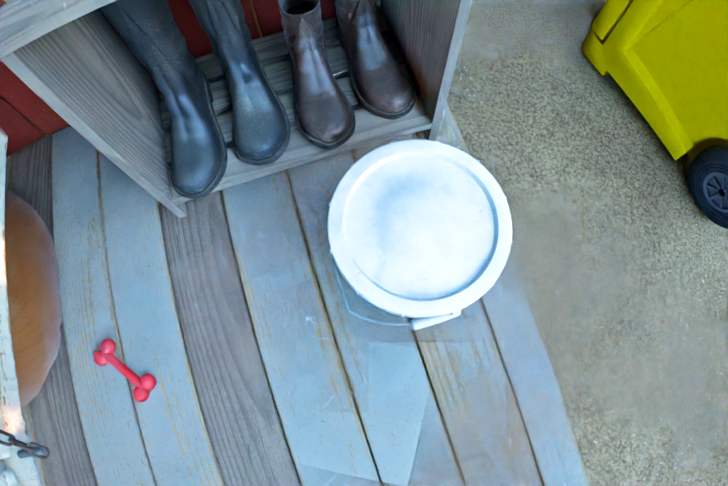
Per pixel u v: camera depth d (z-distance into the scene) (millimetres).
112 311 805
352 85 842
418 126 831
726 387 781
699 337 811
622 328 816
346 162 896
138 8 520
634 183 900
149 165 708
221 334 801
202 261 837
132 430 746
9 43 326
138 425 752
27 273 686
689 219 881
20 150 901
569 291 834
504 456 751
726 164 744
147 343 792
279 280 830
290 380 782
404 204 624
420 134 916
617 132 933
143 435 744
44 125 873
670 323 819
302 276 833
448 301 584
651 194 894
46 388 757
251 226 857
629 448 752
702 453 744
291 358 793
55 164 890
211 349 793
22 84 728
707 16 638
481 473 742
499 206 620
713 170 786
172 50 638
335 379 785
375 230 616
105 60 592
